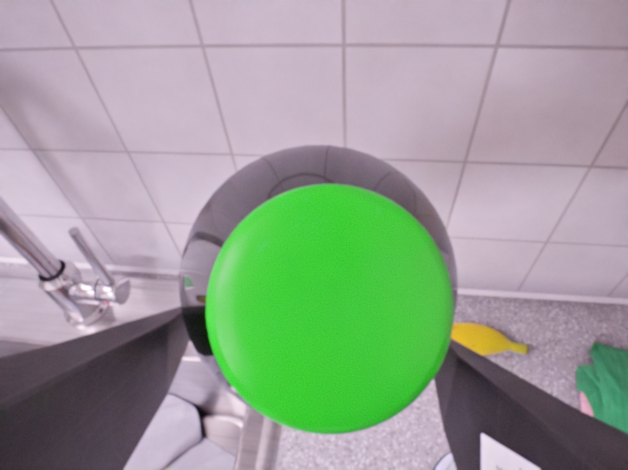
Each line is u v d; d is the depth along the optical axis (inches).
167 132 14.00
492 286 18.72
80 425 2.53
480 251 16.91
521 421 2.54
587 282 17.68
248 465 15.01
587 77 10.82
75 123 14.15
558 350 17.16
